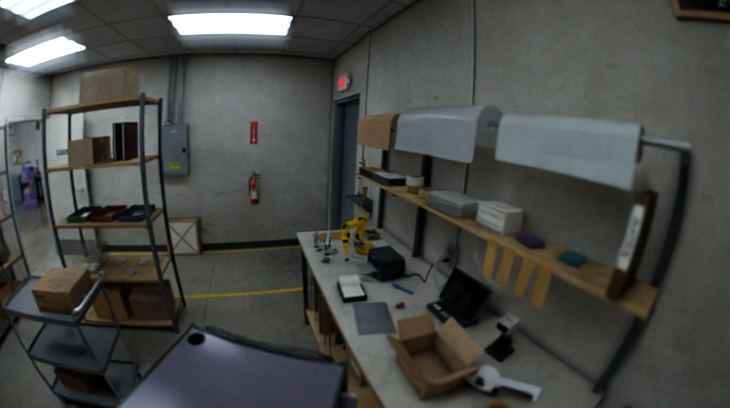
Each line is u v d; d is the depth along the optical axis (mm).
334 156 3811
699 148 366
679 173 446
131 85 1496
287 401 554
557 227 913
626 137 467
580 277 607
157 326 1735
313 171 3885
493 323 1117
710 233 329
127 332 1598
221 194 3433
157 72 2687
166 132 2858
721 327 211
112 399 828
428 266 1704
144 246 3073
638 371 476
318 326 2036
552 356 843
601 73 673
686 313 367
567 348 799
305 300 2229
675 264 445
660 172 513
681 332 364
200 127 3125
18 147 3302
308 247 1885
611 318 646
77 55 1640
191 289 2513
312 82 3582
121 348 1398
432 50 1603
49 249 2237
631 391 470
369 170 2027
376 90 2405
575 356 754
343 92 3281
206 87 3032
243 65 3159
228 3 1630
